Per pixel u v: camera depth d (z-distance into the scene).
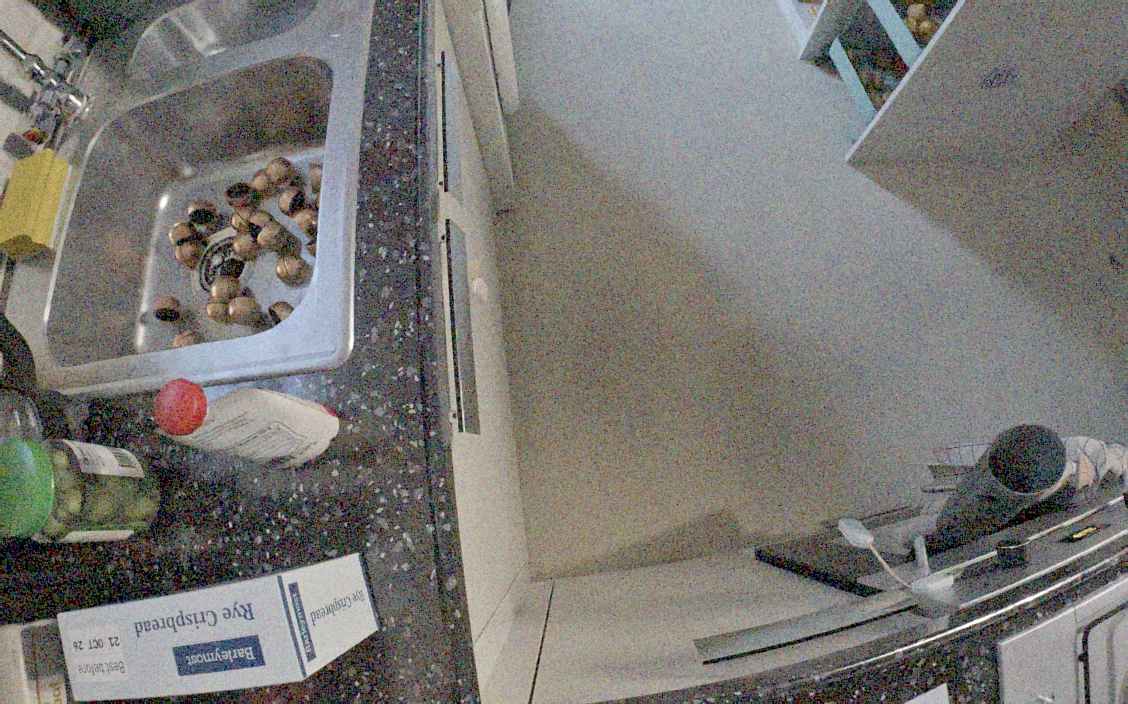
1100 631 0.307
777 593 0.639
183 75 0.503
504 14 0.925
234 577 0.350
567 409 1.298
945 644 0.322
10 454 0.249
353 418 0.385
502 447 0.895
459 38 0.834
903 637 0.342
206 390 0.393
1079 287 1.370
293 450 0.339
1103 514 0.452
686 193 1.470
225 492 0.369
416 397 0.389
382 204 0.439
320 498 0.368
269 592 0.238
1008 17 0.874
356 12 0.513
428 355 0.399
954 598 0.387
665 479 1.244
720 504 1.222
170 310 0.554
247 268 0.600
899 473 1.226
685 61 1.625
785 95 1.582
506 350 1.344
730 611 0.602
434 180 0.471
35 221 0.417
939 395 1.281
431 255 0.428
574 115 1.559
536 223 1.448
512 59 1.001
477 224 0.942
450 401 0.522
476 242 0.897
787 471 1.240
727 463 1.250
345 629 0.291
